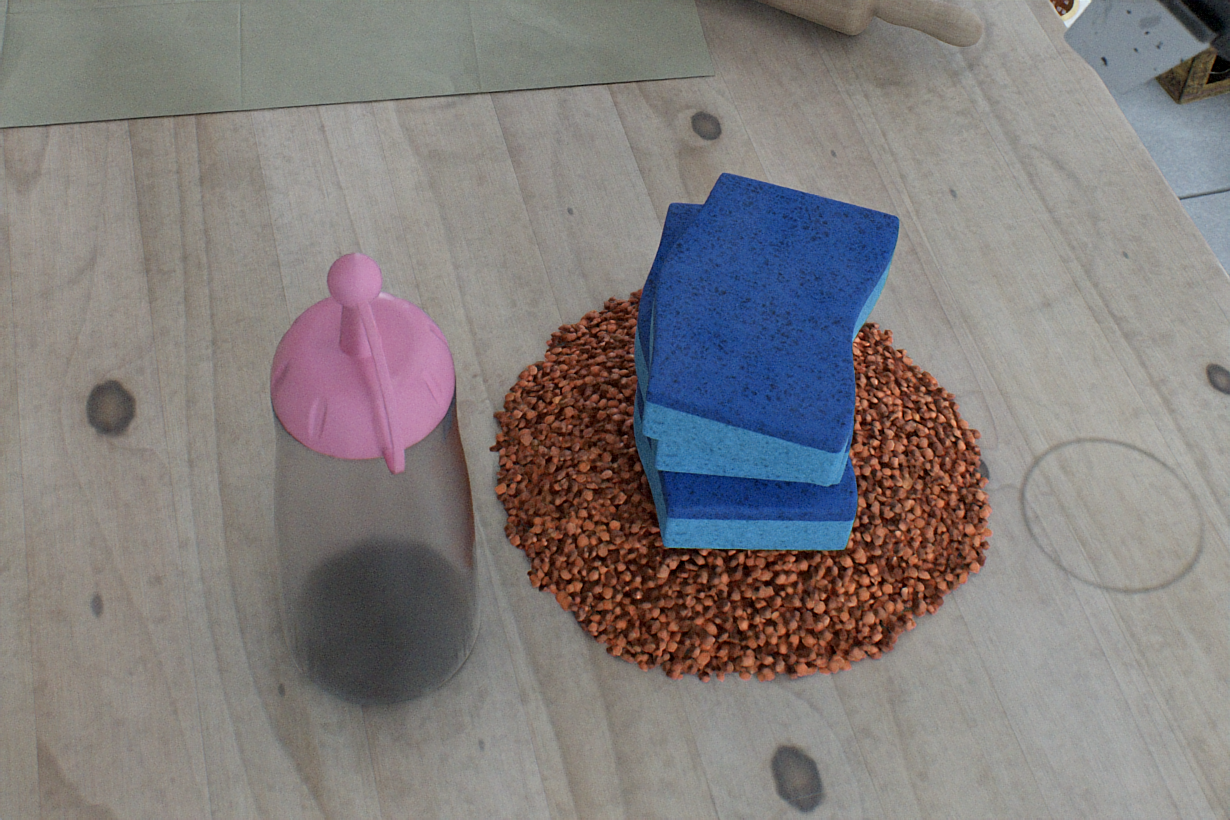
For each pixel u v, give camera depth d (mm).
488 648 641
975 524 681
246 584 656
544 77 842
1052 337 747
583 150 811
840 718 627
